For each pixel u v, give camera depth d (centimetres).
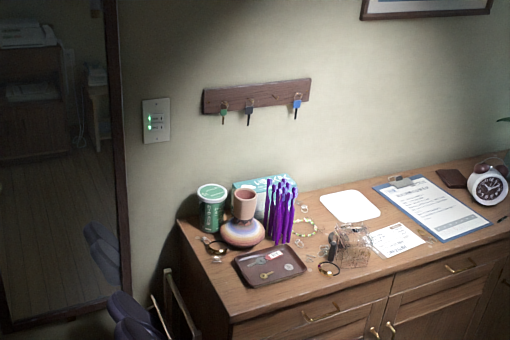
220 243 141.9
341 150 166.8
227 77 134.6
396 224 156.6
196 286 146.0
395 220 158.6
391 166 181.8
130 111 127.2
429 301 162.4
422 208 164.8
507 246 166.0
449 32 162.3
